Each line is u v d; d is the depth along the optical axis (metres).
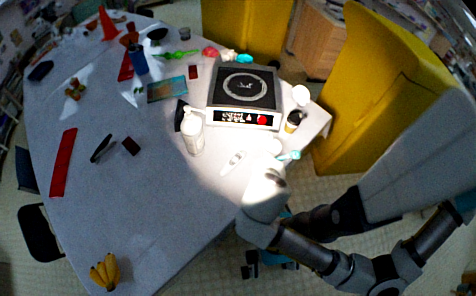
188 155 0.839
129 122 0.899
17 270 1.251
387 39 0.510
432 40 1.136
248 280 1.366
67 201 0.767
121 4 2.610
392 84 0.619
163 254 0.713
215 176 0.812
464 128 0.065
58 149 0.835
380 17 0.519
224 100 0.804
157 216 0.758
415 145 0.131
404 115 0.756
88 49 1.200
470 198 0.083
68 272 1.320
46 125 0.922
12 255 1.296
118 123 0.899
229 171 0.801
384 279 0.290
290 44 1.997
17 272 1.243
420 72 0.438
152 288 0.671
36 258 0.642
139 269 0.692
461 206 0.097
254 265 1.114
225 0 1.141
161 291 0.751
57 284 1.272
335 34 1.256
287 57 2.149
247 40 1.388
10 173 1.615
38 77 1.066
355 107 0.966
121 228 0.739
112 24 1.127
